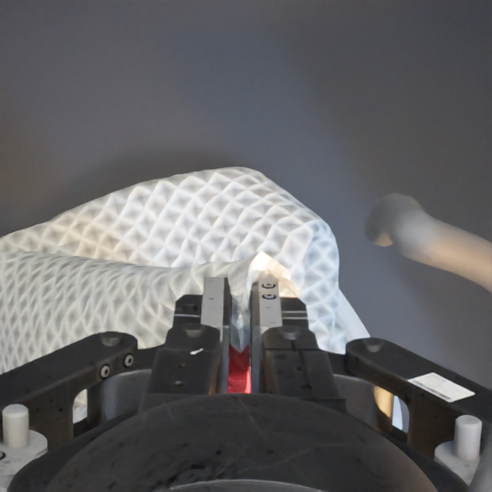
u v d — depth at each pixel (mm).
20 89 576
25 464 236
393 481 189
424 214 118
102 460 193
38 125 570
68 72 581
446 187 577
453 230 121
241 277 323
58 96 576
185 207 528
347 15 606
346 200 570
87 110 575
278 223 519
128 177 565
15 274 476
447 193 576
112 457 192
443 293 558
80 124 572
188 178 533
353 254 561
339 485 178
